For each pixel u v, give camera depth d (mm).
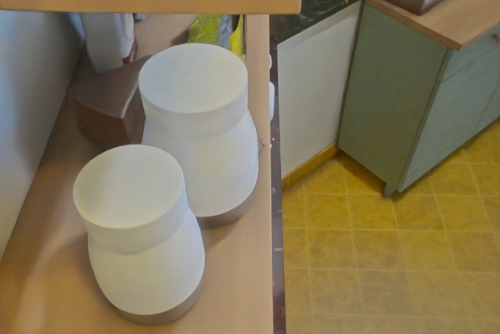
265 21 742
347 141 2384
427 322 1986
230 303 456
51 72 602
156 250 370
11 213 510
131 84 547
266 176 552
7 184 501
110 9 169
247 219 515
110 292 404
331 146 2457
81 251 494
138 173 368
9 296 465
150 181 363
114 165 373
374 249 2196
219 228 508
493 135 2626
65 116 617
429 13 1784
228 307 454
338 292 2067
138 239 349
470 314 2007
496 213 2313
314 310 2019
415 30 1776
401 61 1891
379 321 1988
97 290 467
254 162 476
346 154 2556
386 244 2212
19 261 488
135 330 442
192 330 441
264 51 696
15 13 517
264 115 614
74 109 559
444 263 2151
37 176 556
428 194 2386
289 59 1827
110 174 368
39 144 571
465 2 1821
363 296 2056
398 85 1961
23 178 534
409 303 2036
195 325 444
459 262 2153
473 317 1999
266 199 531
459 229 2259
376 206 2344
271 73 1544
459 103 2068
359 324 1981
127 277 380
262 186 543
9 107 504
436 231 2253
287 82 1905
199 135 412
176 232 377
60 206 529
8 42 502
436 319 1994
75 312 454
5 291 468
